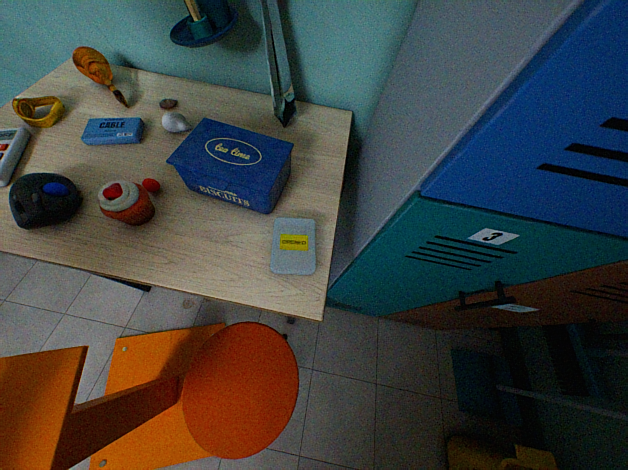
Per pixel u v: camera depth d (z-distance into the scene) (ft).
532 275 1.129
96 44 1.846
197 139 1.251
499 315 1.890
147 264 1.157
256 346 1.855
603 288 1.103
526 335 3.116
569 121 0.474
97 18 1.672
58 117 1.583
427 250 1.113
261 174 1.169
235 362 1.789
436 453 2.765
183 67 1.874
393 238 1.073
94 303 3.252
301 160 1.589
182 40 1.278
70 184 1.283
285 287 1.157
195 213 1.320
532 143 0.532
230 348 1.834
